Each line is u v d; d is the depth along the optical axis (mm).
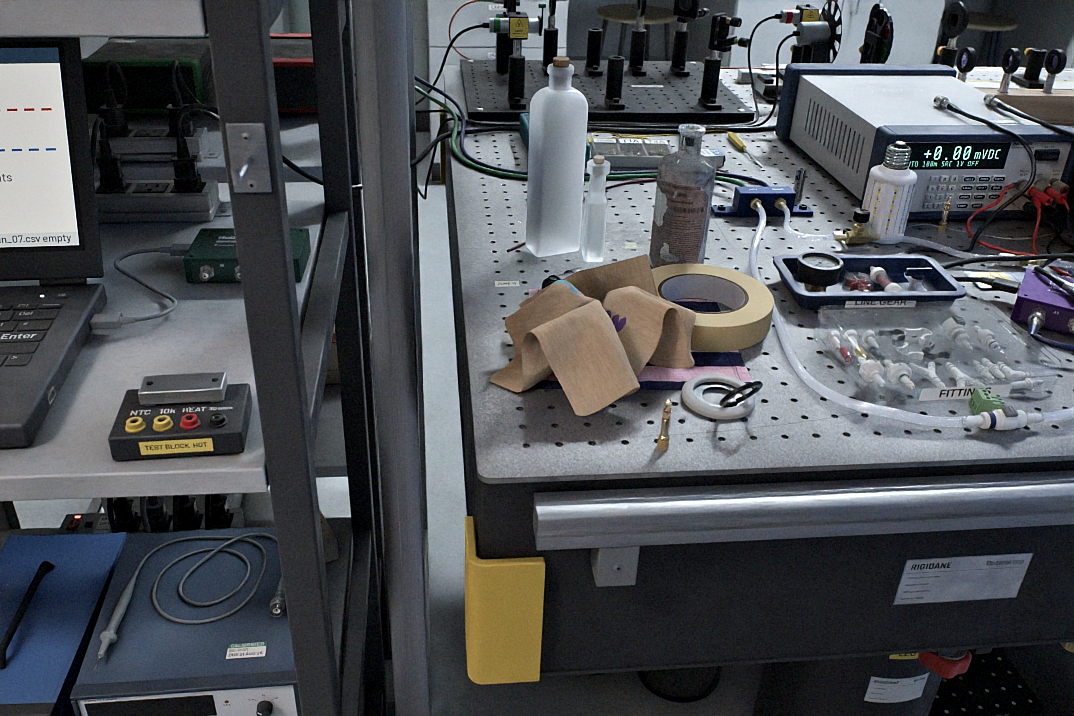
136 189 1045
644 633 772
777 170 1262
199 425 679
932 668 950
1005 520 702
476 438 714
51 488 664
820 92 1248
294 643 764
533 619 738
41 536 1063
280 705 884
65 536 1064
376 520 1524
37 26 511
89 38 3366
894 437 732
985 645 822
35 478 659
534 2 3364
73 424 713
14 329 787
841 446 720
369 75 843
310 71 1363
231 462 679
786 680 1137
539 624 741
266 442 663
